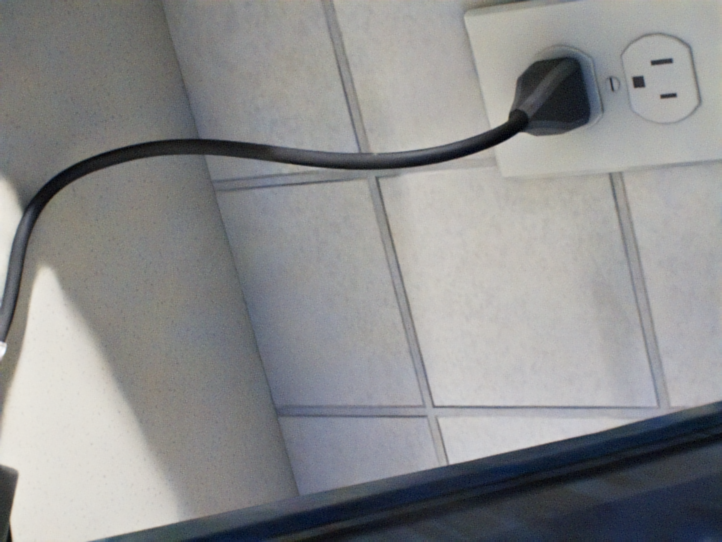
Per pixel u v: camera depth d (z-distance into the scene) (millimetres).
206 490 770
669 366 693
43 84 697
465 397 752
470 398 751
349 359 778
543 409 733
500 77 676
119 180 732
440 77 698
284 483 817
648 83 642
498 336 731
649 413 706
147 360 742
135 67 743
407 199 729
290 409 808
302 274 774
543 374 726
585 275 698
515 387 736
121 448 726
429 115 708
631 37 641
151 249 747
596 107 657
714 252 664
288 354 796
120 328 729
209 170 779
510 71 673
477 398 749
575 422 727
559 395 726
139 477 735
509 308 723
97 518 713
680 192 662
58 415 697
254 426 800
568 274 702
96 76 723
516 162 686
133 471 732
